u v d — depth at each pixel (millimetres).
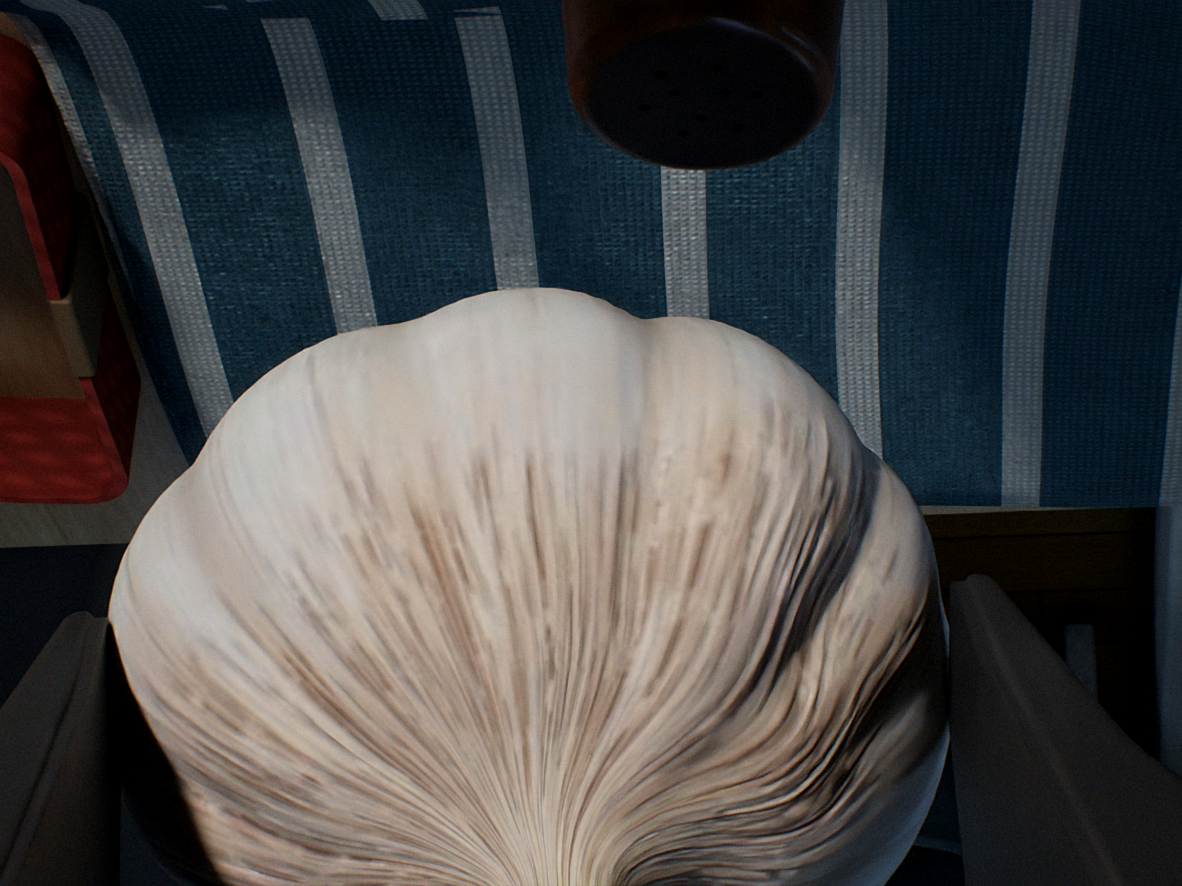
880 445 607
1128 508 2033
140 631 216
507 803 206
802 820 214
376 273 564
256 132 528
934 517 2052
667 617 206
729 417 210
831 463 213
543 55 510
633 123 371
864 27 498
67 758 201
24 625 2045
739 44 358
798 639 211
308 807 210
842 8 371
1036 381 587
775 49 359
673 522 208
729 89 365
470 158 534
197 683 212
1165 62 498
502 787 206
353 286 567
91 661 213
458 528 206
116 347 585
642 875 207
